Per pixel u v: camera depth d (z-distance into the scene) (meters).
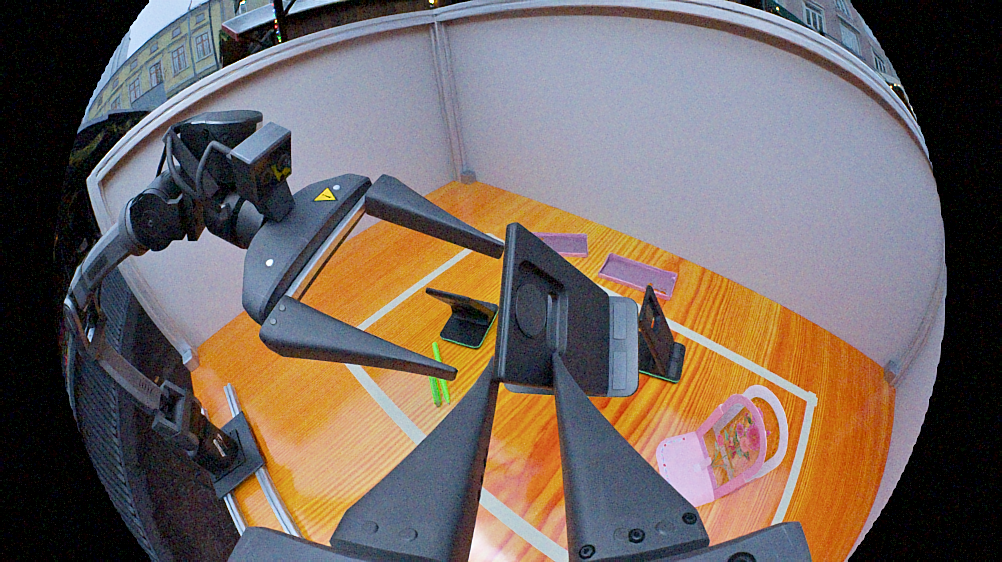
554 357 0.174
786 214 0.496
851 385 0.397
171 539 0.678
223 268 0.662
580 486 0.083
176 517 0.836
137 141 0.338
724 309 0.610
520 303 0.174
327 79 0.674
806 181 0.430
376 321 0.683
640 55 0.536
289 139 0.188
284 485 0.414
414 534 0.068
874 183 0.300
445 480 0.090
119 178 0.342
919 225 0.205
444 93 0.923
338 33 0.605
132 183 0.383
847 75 0.240
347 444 0.478
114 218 0.361
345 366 0.599
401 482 0.088
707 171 0.584
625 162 0.714
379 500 0.080
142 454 1.068
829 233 0.433
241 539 0.052
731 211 0.589
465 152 1.082
